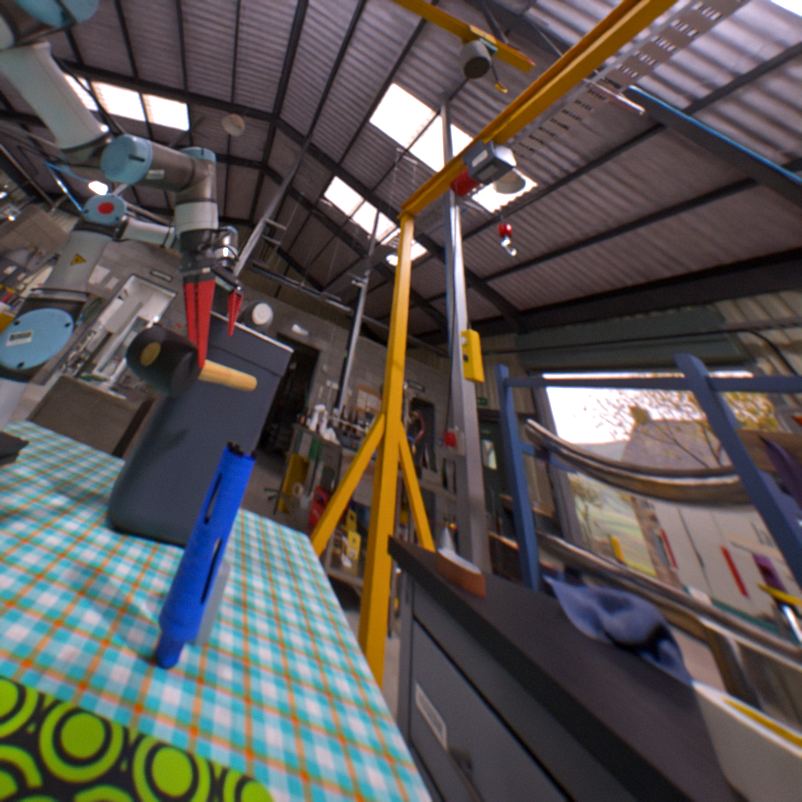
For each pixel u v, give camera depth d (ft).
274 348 2.192
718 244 12.472
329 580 7.698
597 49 3.436
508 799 1.143
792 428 9.377
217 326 2.071
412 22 14.910
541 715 1.165
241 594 1.374
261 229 16.025
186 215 1.289
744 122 10.216
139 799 0.608
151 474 1.568
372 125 20.087
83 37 19.464
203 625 1.047
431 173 19.264
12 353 1.384
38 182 33.348
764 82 9.505
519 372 19.296
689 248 13.198
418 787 0.863
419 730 1.516
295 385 27.211
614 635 1.757
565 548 3.795
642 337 13.352
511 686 1.280
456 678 1.468
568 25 11.573
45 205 34.131
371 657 2.722
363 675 1.193
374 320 22.780
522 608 1.741
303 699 0.987
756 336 11.260
